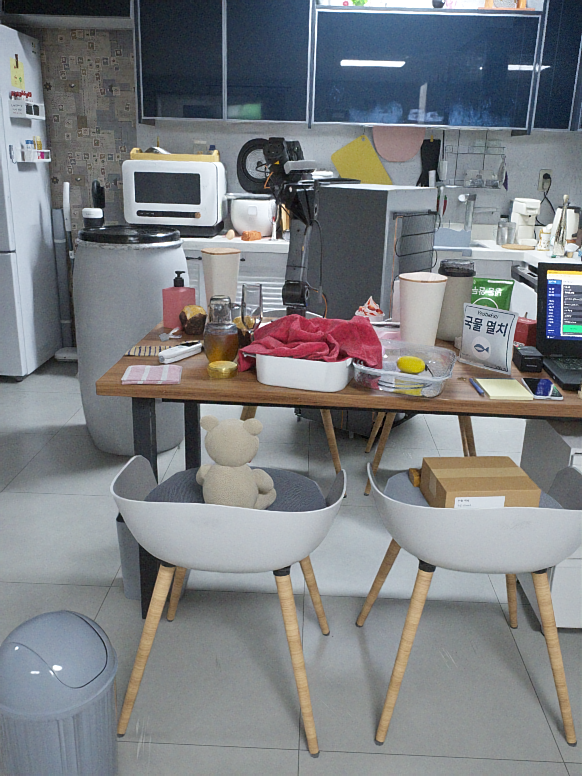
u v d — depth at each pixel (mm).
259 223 3981
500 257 3814
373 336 1833
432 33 3712
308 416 3514
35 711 1311
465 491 1566
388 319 3067
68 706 1328
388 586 2235
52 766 1358
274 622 2047
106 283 2854
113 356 2941
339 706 1741
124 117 4212
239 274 3911
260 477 1553
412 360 1813
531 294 3450
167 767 1554
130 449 3108
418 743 1638
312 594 1917
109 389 1737
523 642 1994
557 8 3657
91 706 1362
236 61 3784
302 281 2229
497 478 1634
